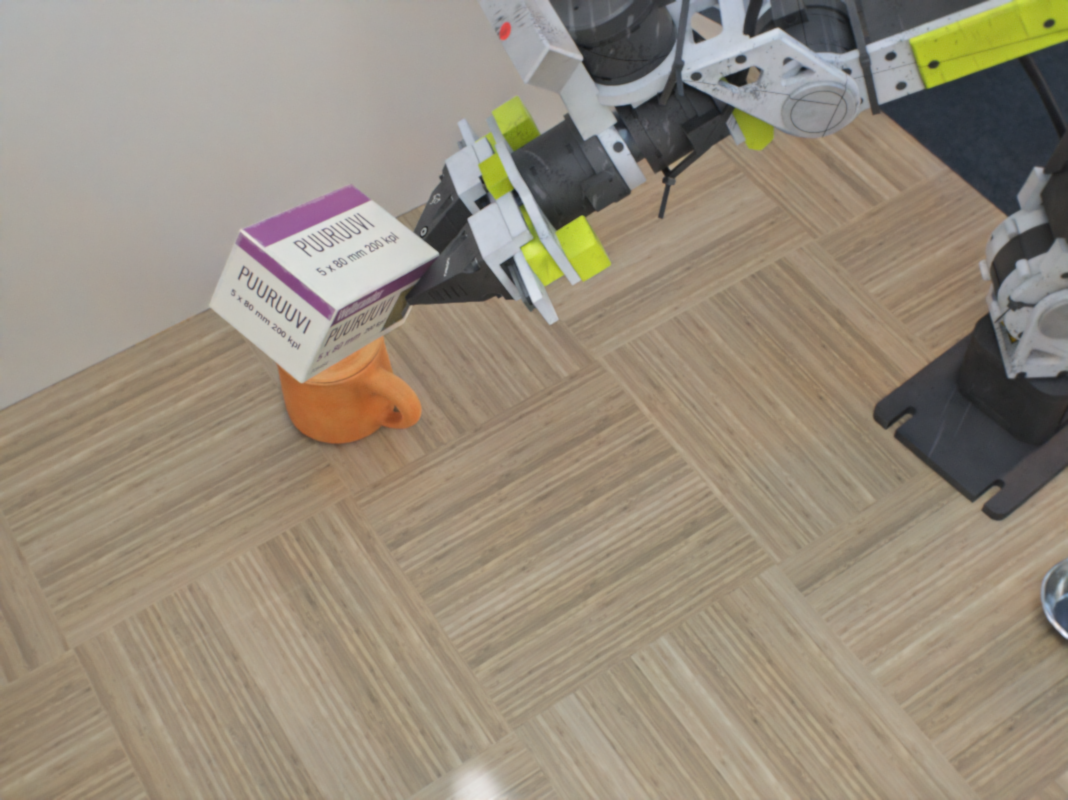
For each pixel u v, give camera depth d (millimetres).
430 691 959
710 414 1087
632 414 1090
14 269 1020
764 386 1102
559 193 826
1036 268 932
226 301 814
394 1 1049
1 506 1058
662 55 778
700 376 1109
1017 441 1052
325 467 1070
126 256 1073
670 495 1045
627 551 1019
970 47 758
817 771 918
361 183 1166
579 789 916
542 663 969
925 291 1153
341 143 1120
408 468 1067
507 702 953
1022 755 920
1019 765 916
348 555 1024
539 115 1235
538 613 991
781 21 789
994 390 1044
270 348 811
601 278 1172
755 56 757
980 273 1163
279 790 921
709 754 927
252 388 1116
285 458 1076
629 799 911
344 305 782
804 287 1160
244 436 1089
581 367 1118
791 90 778
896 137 1259
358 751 935
